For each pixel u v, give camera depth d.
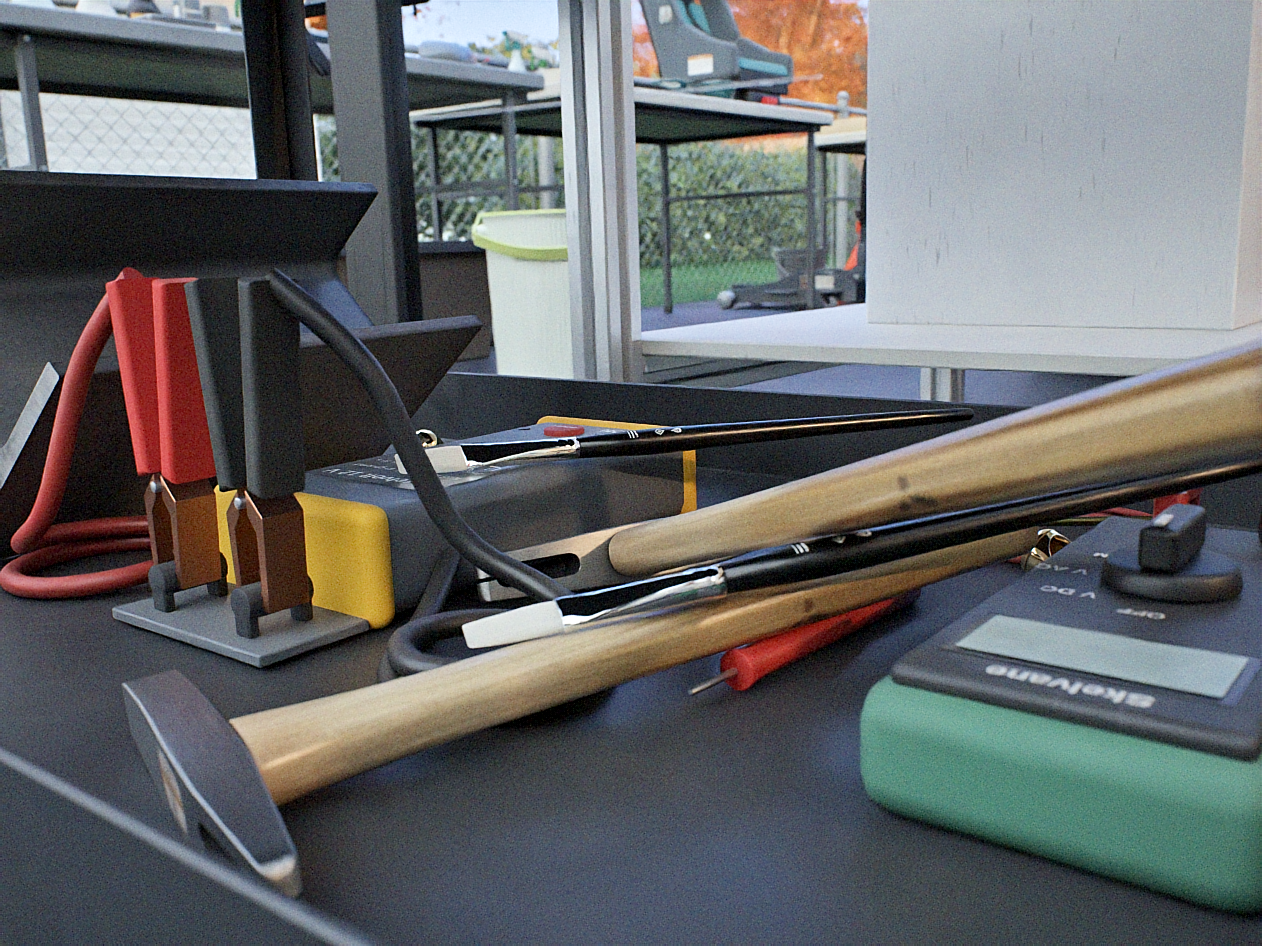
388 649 0.319
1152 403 0.207
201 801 0.222
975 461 0.247
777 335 0.781
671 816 0.249
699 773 0.268
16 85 2.596
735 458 0.608
